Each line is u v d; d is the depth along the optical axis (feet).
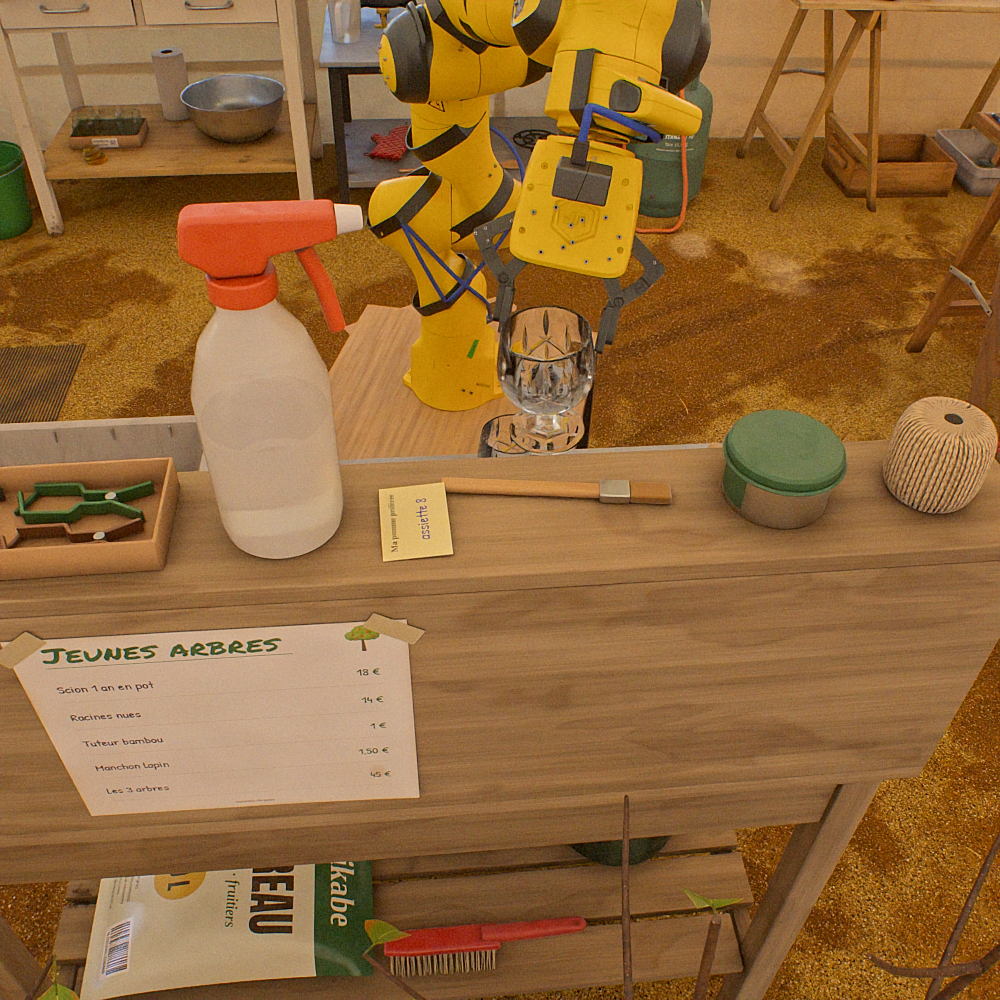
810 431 2.500
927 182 12.284
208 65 12.308
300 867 4.573
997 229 11.833
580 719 2.790
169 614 2.318
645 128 2.434
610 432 8.656
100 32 11.906
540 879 4.816
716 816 3.448
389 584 2.324
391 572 2.337
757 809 3.445
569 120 2.560
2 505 2.458
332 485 2.309
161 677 2.470
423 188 4.736
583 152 2.386
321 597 2.331
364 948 4.444
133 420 3.728
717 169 12.852
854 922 5.441
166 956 4.281
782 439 2.473
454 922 4.644
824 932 5.396
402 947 4.356
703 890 4.792
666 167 11.210
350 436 5.338
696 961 4.533
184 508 2.481
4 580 2.283
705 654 2.640
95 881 4.736
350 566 2.348
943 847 5.790
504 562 2.371
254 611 2.341
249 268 1.936
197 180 12.223
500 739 2.818
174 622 2.339
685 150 10.966
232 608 2.326
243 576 2.314
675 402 9.010
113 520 2.428
